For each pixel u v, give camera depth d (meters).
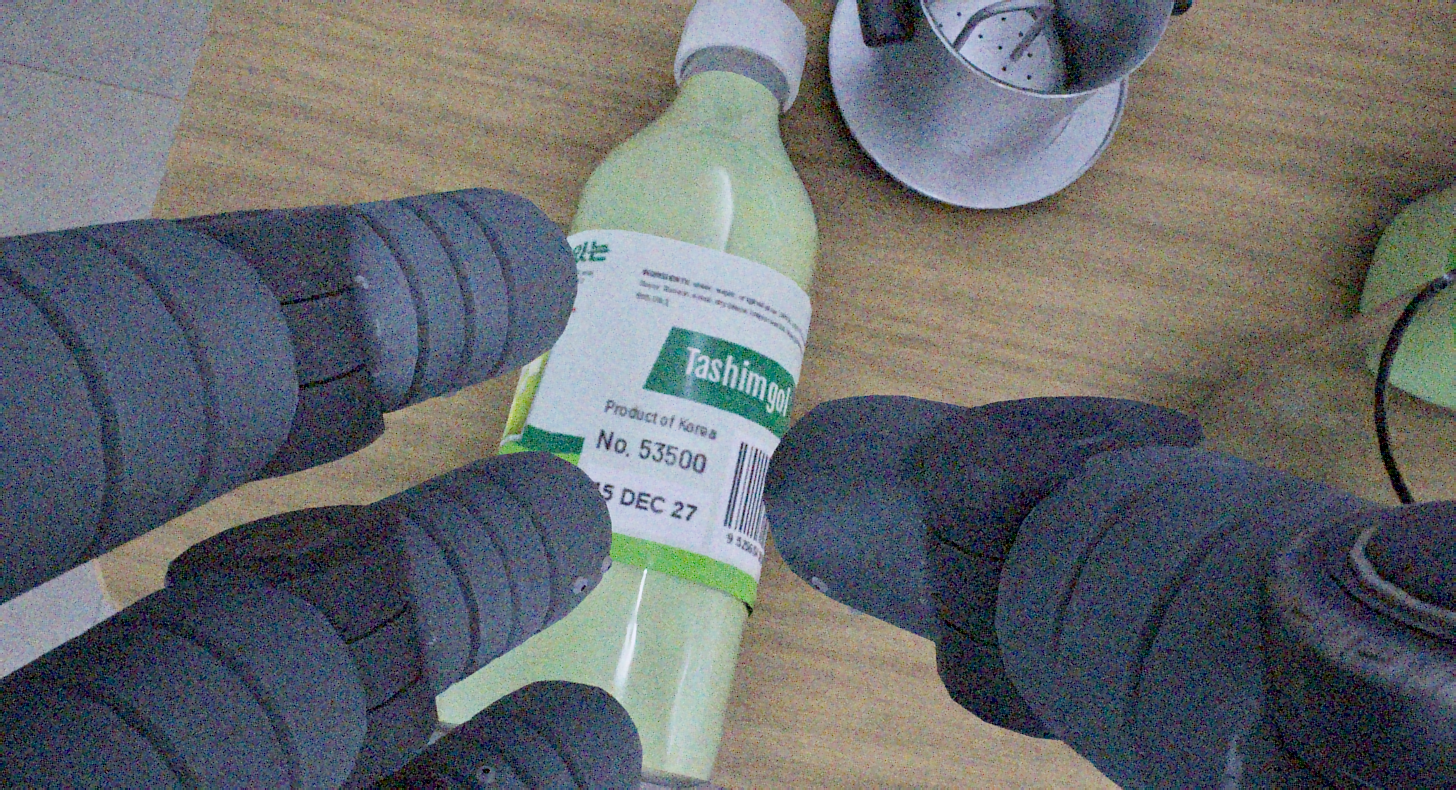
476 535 0.132
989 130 0.301
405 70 0.321
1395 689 0.066
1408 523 0.078
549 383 0.239
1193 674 0.086
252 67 0.318
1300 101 0.344
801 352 0.262
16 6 1.062
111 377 0.083
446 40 0.324
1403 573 0.072
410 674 0.122
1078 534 0.103
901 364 0.321
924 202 0.329
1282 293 0.334
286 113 0.316
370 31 0.322
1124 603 0.094
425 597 0.124
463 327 0.126
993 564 0.116
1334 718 0.070
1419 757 0.065
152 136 1.055
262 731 0.098
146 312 0.088
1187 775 0.086
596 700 0.158
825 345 0.320
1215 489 0.097
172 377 0.089
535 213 0.140
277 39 0.319
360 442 0.115
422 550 0.127
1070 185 0.333
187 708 0.093
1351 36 0.348
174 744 0.090
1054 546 0.105
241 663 0.100
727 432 0.237
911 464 0.130
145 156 1.052
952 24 0.327
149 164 1.051
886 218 0.327
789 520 0.144
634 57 0.328
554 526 0.141
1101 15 0.309
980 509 0.116
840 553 0.137
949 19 0.327
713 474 0.233
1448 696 0.063
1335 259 0.337
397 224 0.123
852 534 0.135
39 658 0.099
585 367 0.238
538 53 0.325
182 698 0.094
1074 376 0.325
